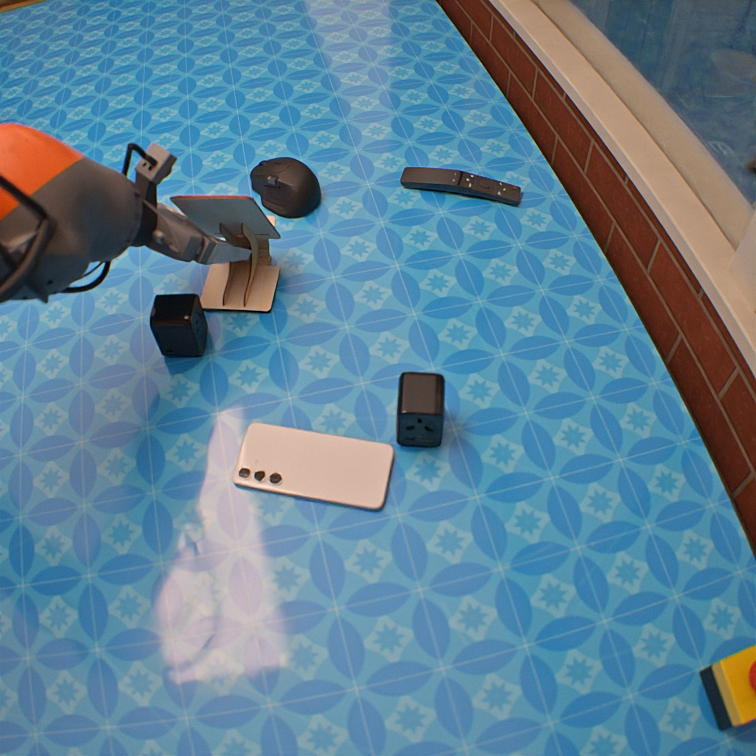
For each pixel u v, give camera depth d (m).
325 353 0.837
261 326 0.860
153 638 0.650
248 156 1.043
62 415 0.792
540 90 1.186
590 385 0.810
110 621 0.658
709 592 0.668
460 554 0.701
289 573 0.691
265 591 0.680
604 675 0.627
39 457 0.761
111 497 0.735
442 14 1.303
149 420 0.788
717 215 0.869
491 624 0.660
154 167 0.699
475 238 0.939
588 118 1.012
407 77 1.162
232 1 1.365
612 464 0.753
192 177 1.020
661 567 0.686
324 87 1.147
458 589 0.681
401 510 0.728
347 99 1.124
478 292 0.887
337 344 0.844
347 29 1.267
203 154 1.050
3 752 0.572
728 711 0.565
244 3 1.355
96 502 0.731
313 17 1.301
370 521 0.722
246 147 1.056
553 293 0.886
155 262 0.924
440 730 0.603
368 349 0.840
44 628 0.649
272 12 1.322
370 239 0.939
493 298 0.881
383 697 0.622
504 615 0.665
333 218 0.962
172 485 0.744
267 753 0.590
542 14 1.172
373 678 0.632
